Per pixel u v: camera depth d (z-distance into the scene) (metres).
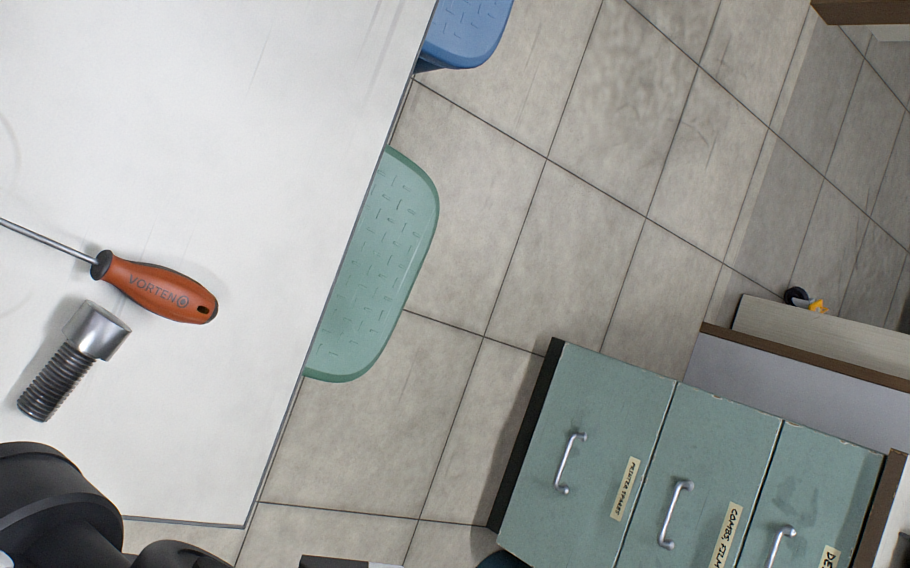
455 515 1.803
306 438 1.514
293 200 0.539
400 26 0.568
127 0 0.451
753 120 2.273
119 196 0.468
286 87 0.521
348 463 1.587
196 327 0.512
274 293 0.543
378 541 1.673
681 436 1.534
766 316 2.314
